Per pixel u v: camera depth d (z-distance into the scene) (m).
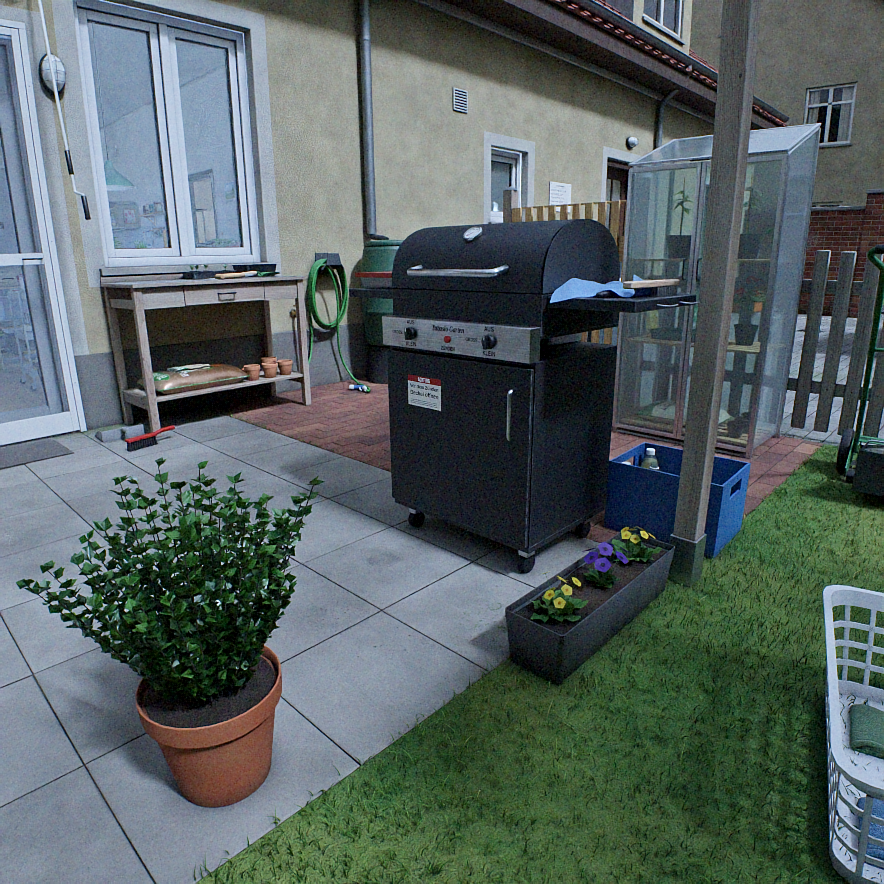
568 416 1.829
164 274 3.744
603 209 3.762
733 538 2.110
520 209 4.187
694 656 1.495
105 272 3.485
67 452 3.162
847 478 2.608
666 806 1.076
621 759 1.187
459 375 1.837
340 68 4.368
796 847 0.982
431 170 5.204
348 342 4.925
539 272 1.606
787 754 1.181
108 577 0.996
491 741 1.242
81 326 3.490
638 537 1.692
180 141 3.787
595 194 7.113
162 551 0.961
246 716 1.017
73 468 2.933
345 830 1.042
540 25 5.423
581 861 0.978
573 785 1.129
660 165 2.941
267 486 2.673
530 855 0.991
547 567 1.946
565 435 1.838
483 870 0.965
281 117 4.121
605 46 6.019
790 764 1.156
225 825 1.048
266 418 3.821
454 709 1.335
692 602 1.733
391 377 2.058
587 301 1.545
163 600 0.825
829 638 1.139
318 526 2.267
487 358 1.767
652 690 1.380
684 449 1.734
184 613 0.954
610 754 1.200
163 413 3.944
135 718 1.304
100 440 3.392
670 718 1.277
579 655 1.437
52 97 3.140
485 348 1.695
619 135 7.249
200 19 3.635
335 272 4.707
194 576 0.885
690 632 1.556
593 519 2.296
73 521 2.322
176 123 3.746
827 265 3.011
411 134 4.968
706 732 1.237
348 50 4.383
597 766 1.172
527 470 1.734
